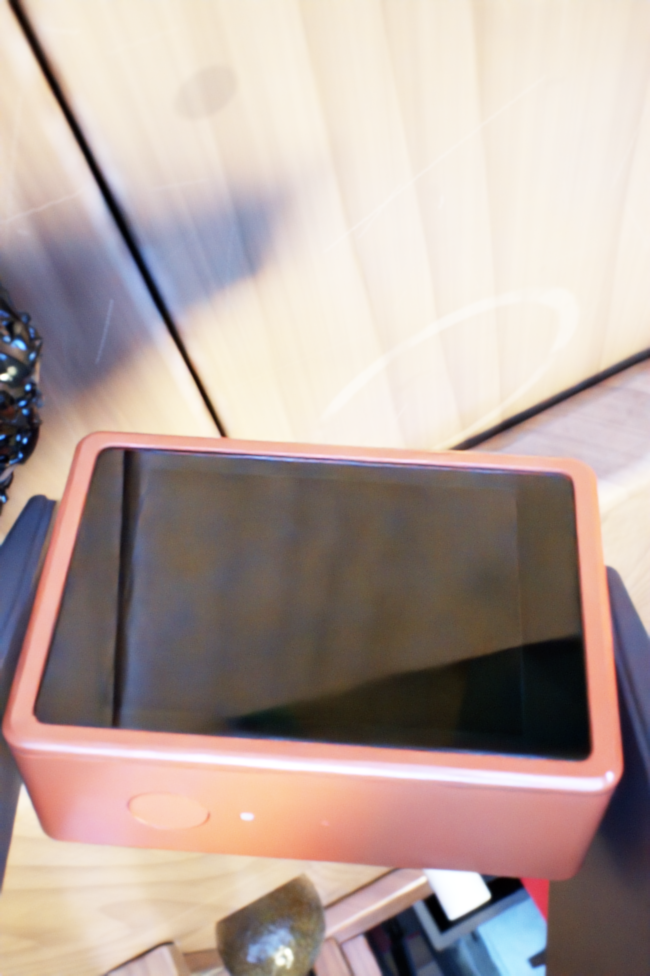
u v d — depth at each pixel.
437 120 0.166
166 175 0.148
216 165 0.151
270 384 0.209
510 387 0.265
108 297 0.164
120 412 0.192
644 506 0.291
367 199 0.174
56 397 0.179
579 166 0.196
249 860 0.490
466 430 0.275
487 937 11.231
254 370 0.202
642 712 0.127
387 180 0.173
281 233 0.171
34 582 0.131
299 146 0.156
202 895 0.513
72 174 0.140
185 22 0.129
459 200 0.187
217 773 0.119
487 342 0.238
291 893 0.734
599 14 0.163
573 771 0.116
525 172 0.189
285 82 0.144
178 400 0.198
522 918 11.243
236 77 0.140
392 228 0.185
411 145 0.168
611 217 0.218
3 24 0.118
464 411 0.264
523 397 0.274
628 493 0.276
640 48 0.175
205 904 0.544
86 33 0.123
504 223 0.200
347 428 0.241
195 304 0.176
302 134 0.154
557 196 0.201
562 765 0.116
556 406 0.282
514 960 11.138
